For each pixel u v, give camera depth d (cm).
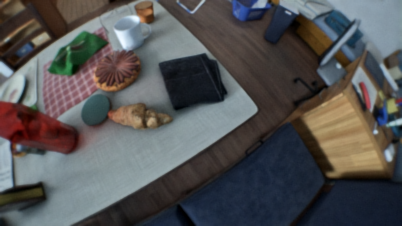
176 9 164.1
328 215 43.1
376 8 98.1
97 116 32.2
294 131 70.6
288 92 131.7
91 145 30.7
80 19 152.8
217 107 37.1
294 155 65.5
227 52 141.2
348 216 34.2
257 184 60.1
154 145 32.5
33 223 19.9
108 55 36.8
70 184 26.5
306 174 62.8
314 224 44.7
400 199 20.6
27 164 25.5
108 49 41.3
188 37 45.2
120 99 35.6
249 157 66.5
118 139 32.1
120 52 37.5
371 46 113.2
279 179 61.0
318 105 67.3
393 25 88.9
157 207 88.8
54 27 105.3
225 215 54.1
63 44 41.8
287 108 125.1
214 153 105.9
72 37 43.3
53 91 34.4
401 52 92.7
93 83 36.5
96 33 44.1
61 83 35.6
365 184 38.9
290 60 149.2
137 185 29.0
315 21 136.1
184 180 97.3
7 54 38.5
